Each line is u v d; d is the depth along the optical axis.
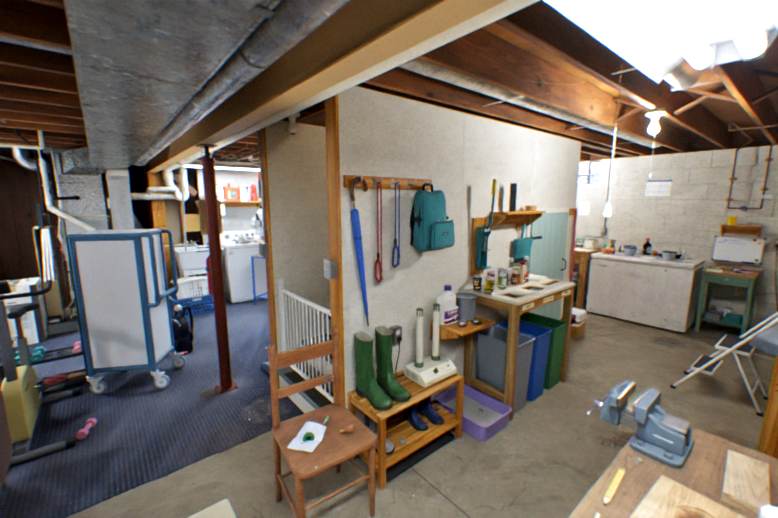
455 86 2.264
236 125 1.979
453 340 2.748
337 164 1.899
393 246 2.156
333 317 2.105
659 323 4.355
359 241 1.976
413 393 2.110
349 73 1.175
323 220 3.073
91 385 2.873
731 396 2.872
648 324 4.445
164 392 2.931
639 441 0.977
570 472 2.069
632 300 4.554
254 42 1.045
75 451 2.240
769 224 4.064
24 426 2.158
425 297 2.481
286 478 2.026
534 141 3.144
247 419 2.567
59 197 4.121
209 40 0.883
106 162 3.632
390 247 2.217
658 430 0.961
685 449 0.957
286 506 1.840
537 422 2.536
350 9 1.083
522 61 2.010
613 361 3.500
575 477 2.031
